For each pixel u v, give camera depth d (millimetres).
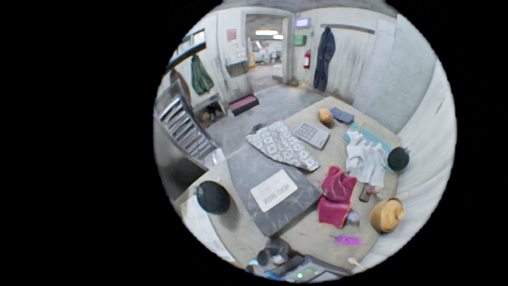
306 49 1861
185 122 441
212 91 1266
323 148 379
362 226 170
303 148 368
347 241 132
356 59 1330
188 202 110
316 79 2178
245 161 277
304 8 985
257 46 5207
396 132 541
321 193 244
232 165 258
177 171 146
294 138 393
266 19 1486
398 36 190
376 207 176
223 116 1501
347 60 1458
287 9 1018
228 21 571
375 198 234
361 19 717
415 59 197
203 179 212
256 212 178
